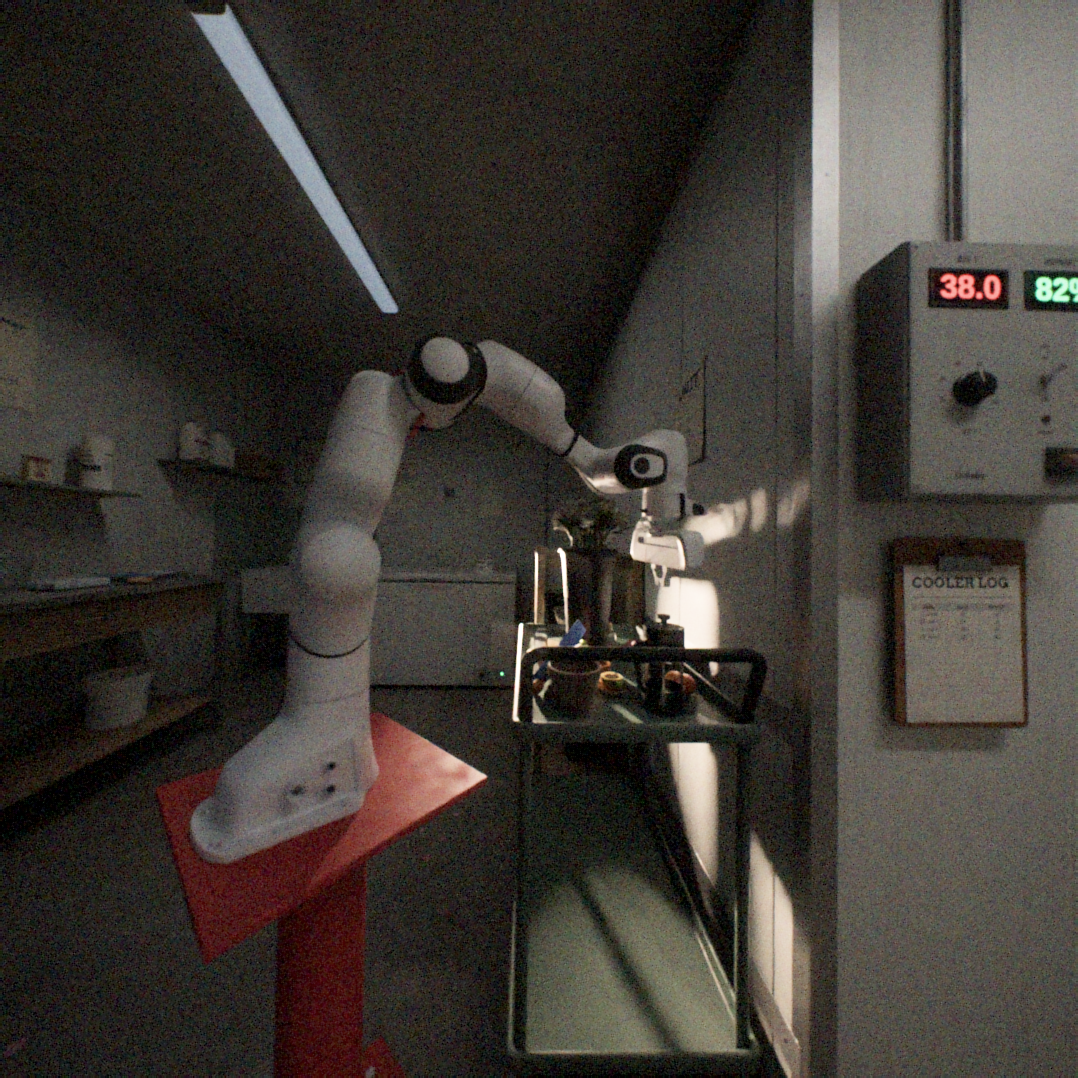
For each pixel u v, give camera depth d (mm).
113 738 1765
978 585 653
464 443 3671
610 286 2367
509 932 1122
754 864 824
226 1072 821
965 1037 661
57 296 1951
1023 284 595
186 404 2694
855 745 668
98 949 1058
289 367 3591
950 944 664
